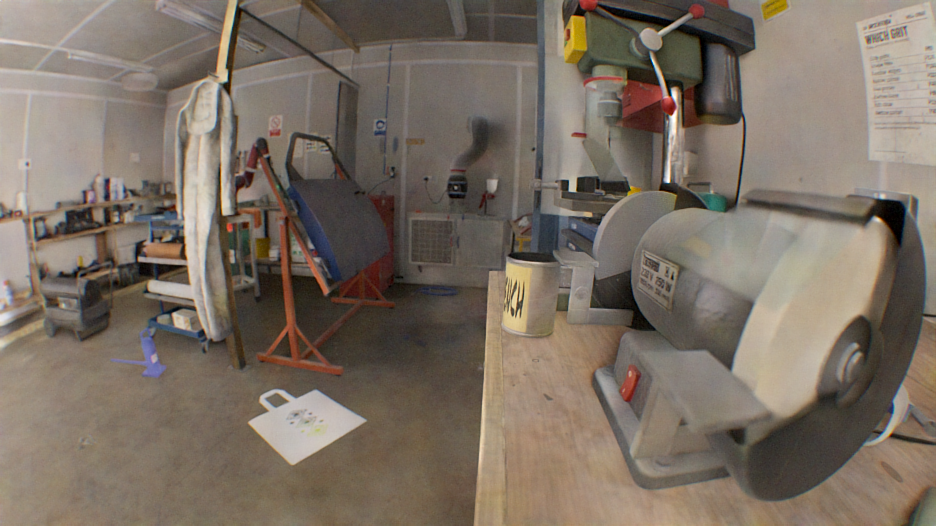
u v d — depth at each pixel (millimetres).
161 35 2063
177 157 1429
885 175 294
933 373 162
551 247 1578
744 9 612
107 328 2036
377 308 3141
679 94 540
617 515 181
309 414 1558
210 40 2521
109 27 1517
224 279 1709
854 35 275
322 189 2137
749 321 122
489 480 224
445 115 3536
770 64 580
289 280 1865
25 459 572
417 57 3405
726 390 111
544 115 1436
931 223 193
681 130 558
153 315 2463
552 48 1375
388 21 2791
